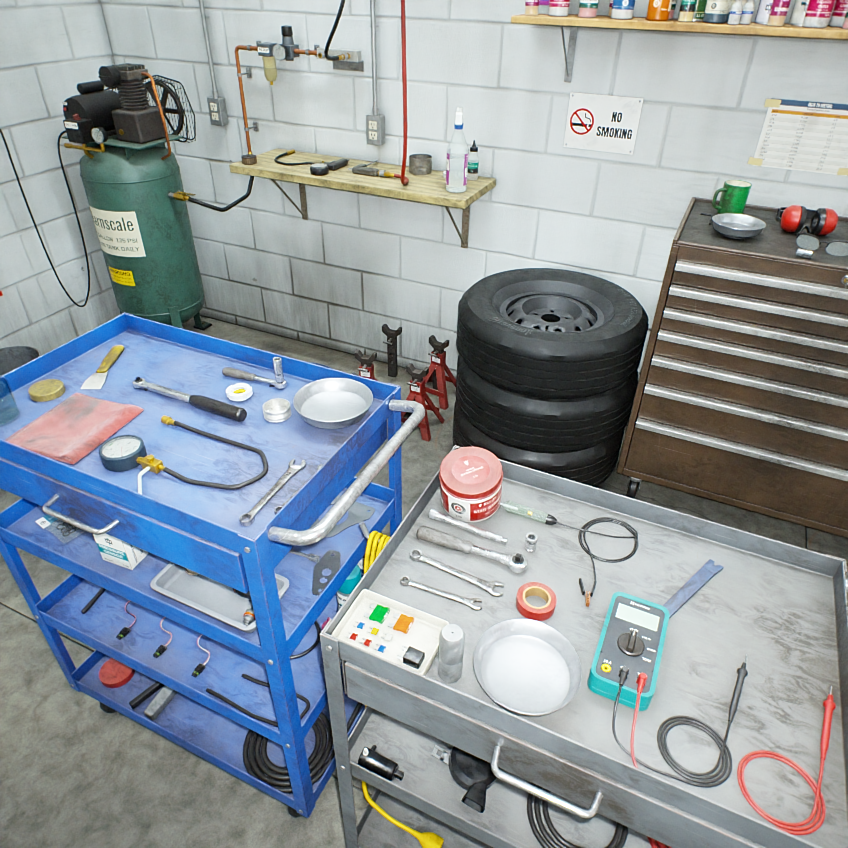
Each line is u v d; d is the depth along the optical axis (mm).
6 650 1883
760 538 1105
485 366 2205
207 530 959
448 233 2736
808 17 1753
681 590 1050
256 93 2780
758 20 1869
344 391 1279
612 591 1054
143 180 2736
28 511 1397
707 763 828
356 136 2685
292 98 2719
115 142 2699
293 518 1006
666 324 2015
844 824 771
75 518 1124
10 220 2768
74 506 1101
